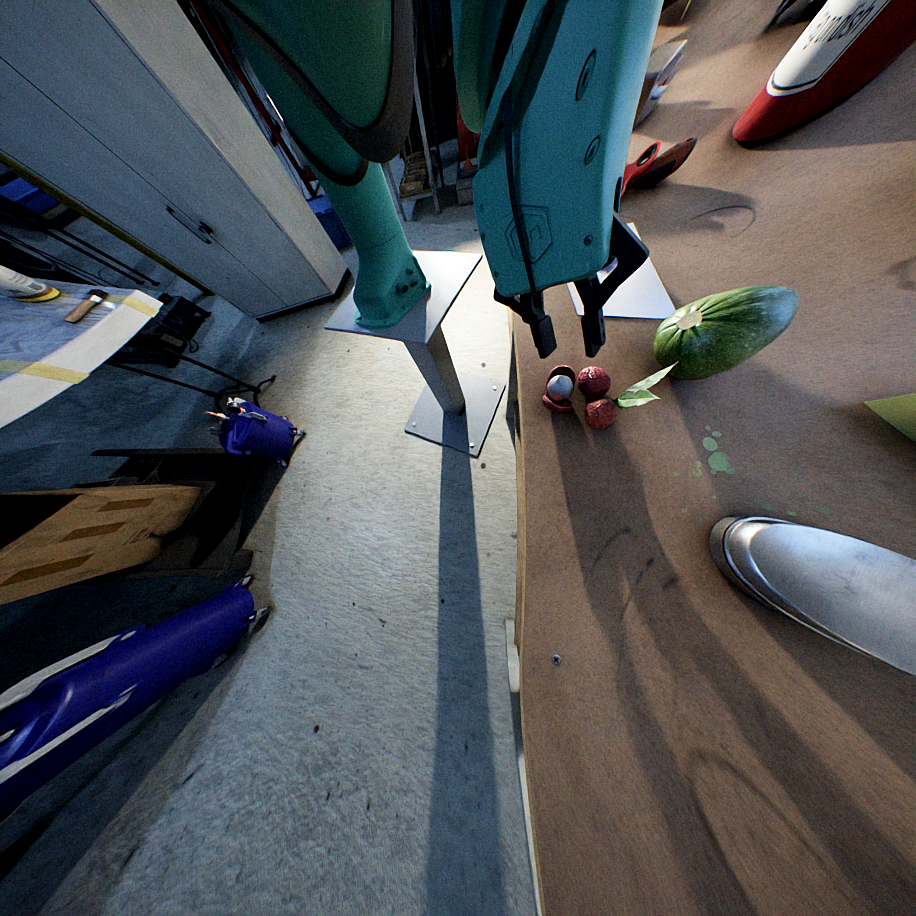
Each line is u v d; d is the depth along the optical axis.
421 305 0.465
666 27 0.458
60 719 0.715
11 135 1.159
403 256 0.396
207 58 1.050
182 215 1.208
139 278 2.526
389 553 1.068
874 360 0.215
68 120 1.066
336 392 1.416
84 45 0.924
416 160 1.932
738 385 0.224
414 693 0.846
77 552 0.977
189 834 0.878
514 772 0.741
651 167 0.338
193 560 1.067
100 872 0.908
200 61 1.027
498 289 0.183
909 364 0.211
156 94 0.941
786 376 0.220
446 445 1.183
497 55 0.103
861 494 0.184
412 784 0.777
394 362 1.406
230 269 1.415
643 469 0.217
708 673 0.161
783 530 0.159
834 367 0.217
